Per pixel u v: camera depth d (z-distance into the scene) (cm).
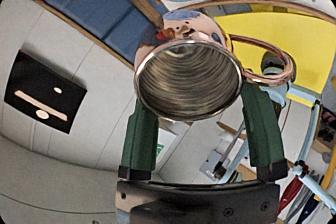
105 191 93.7
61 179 66.0
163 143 141.1
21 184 25.5
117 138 122.5
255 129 5.6
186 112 11.3
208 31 5.4
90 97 89.5
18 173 28.8
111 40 75.0
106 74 91.5
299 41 15.1
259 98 5.9
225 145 154.3
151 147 10.3
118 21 75.8
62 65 63.6
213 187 6.4
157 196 5.2
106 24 66.4
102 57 83.2
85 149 100.9
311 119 18.2
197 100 12.4
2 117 29.1
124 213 5.3
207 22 5.8
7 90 28.2
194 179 159.2
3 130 30.3
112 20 67.5
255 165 5.9
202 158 167.0
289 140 76.2
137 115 9.9
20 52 29.1
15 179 22.6
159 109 10.3
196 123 197.5
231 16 27.8
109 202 83.0
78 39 63.7
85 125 94.3
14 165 29.0
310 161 61.6
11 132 38.6
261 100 5.8
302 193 48.0
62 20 47.0
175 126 177.3
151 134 10.6
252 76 5.7
